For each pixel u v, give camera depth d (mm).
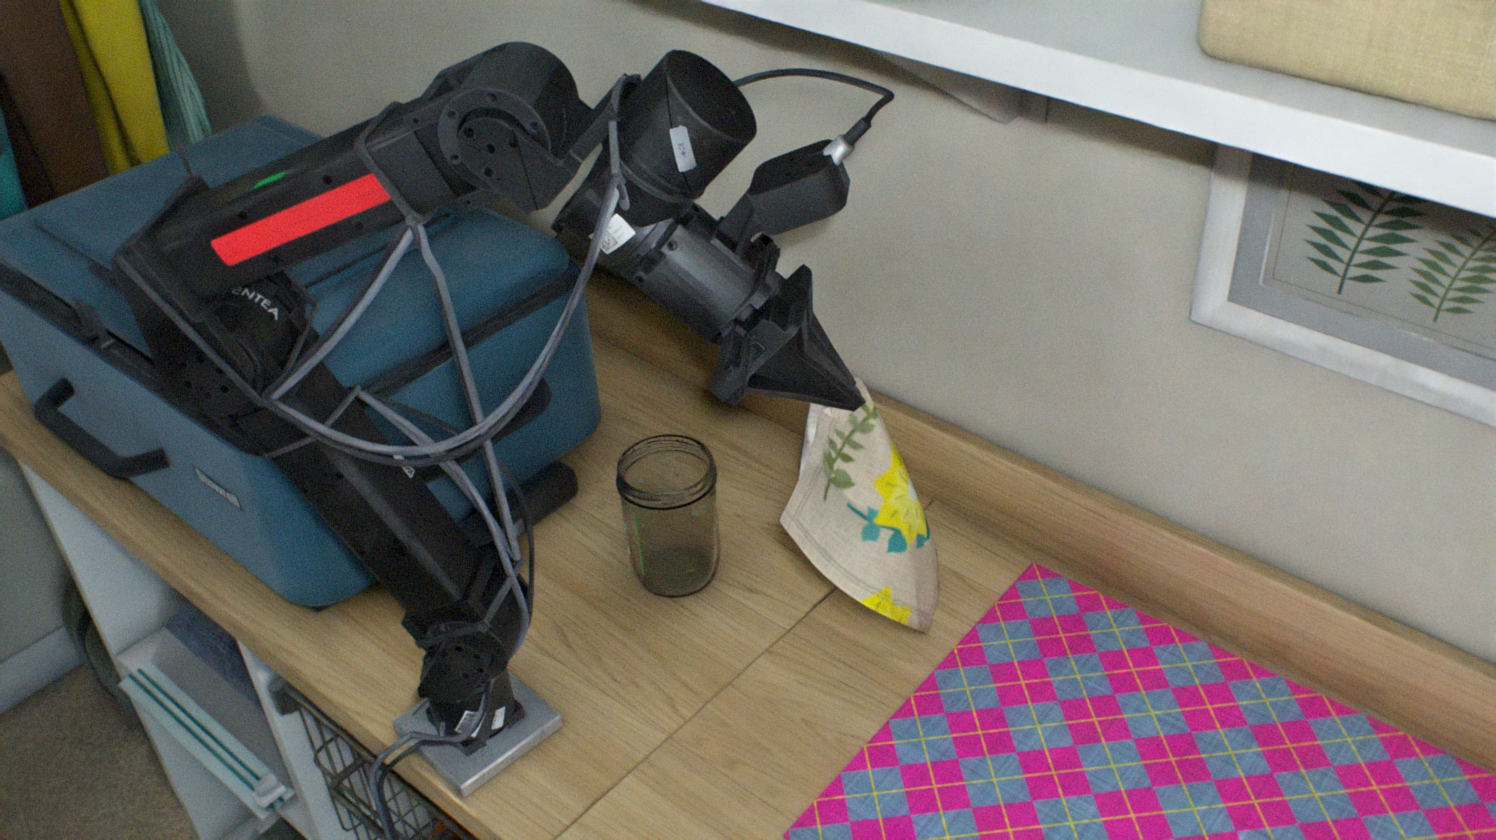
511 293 1189
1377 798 963
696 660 1101
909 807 977
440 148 730
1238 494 1031
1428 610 970
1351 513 973
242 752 1551
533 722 1042
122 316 1165
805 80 1119
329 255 1189
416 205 750
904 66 858
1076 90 589
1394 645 983
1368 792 968
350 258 1183
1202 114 555
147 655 1696
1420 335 861
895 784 993
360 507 896
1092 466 1116
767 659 1098
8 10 1415
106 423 1242
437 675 966
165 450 1163
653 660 1104
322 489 891
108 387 1184
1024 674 1070
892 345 1203
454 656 951
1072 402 1096
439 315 1142
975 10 626
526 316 1178
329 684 1101
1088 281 1028
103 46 1520
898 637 1110
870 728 1037
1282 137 537
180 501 1207
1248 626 1065
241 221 773
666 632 1127
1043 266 1049
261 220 771
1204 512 1061
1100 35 595
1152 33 594
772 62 1134
